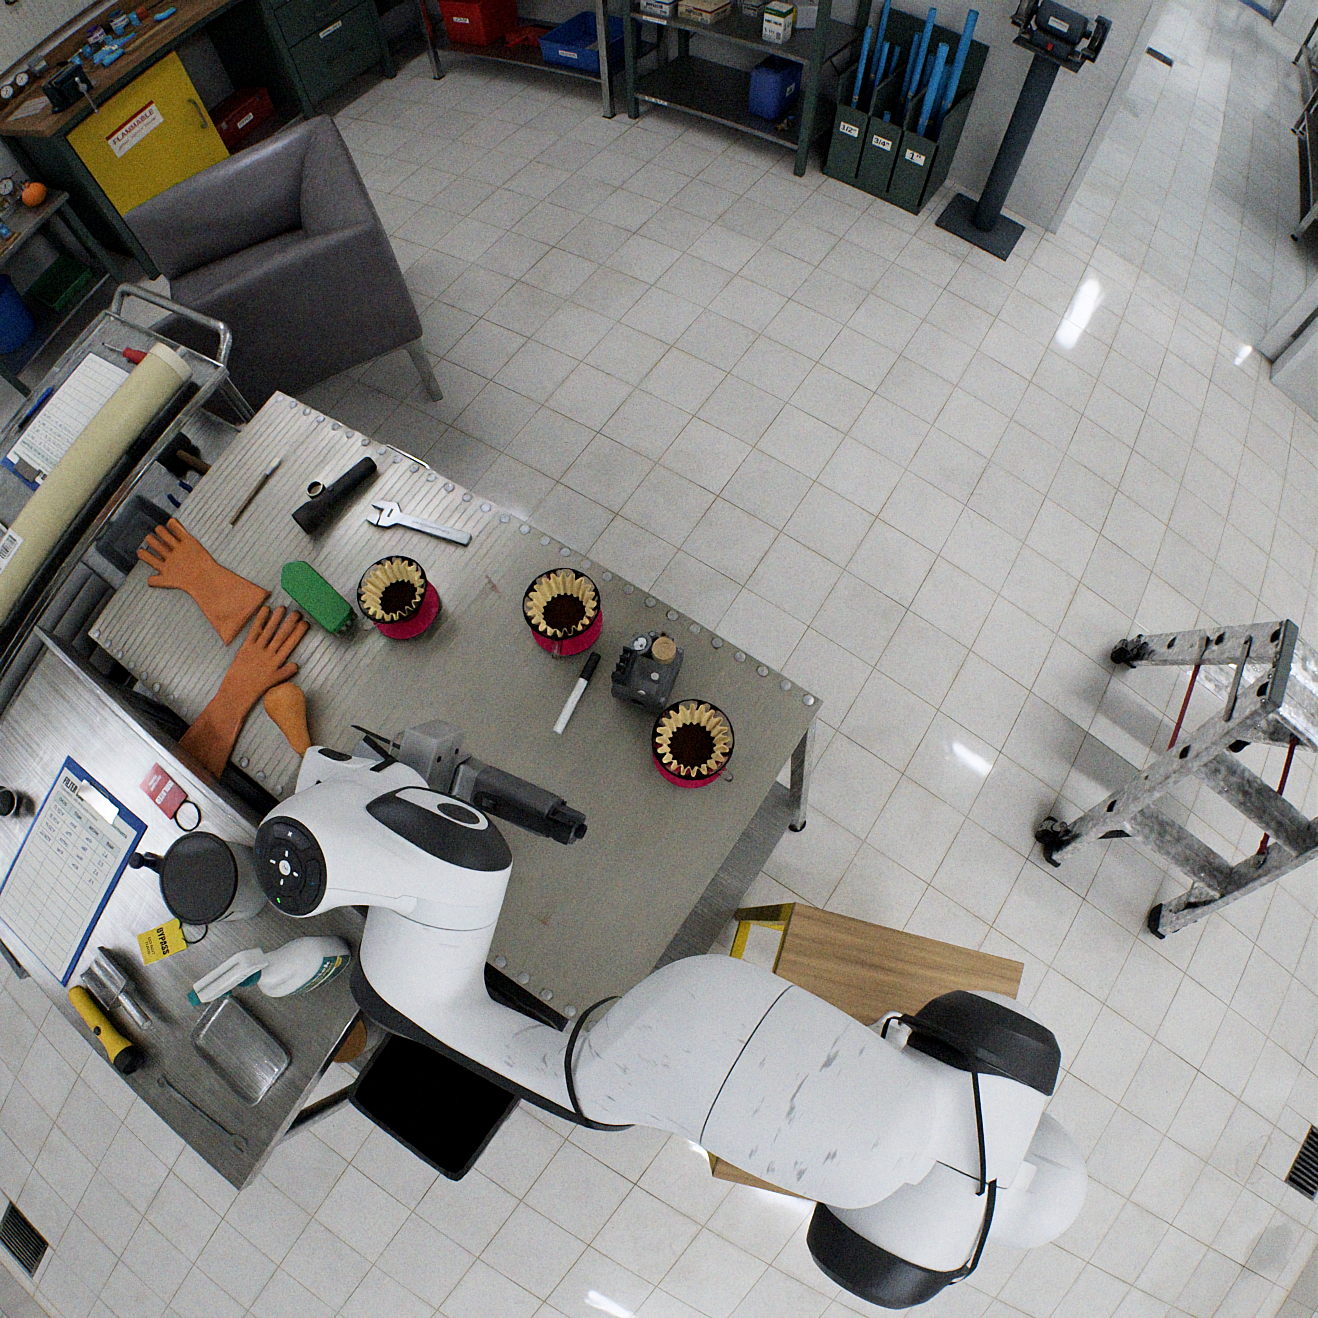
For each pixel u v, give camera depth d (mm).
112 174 1942
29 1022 1863
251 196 1666
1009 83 1776
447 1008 518
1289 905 1715
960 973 1030
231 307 1507
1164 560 1949
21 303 2142
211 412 1786
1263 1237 1509
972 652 1925
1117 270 2198
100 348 1305
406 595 1153
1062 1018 1716
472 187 2403
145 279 2450
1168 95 2514
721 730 1057
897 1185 348
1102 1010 1711
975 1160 377
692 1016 391
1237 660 1278
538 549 1200
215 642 1205
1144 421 2052
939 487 2029
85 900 1051
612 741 1129
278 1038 999
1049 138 1883
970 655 1923
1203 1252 1528
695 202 2319
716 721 1057
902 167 2107
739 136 2402
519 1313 1647
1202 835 1780
